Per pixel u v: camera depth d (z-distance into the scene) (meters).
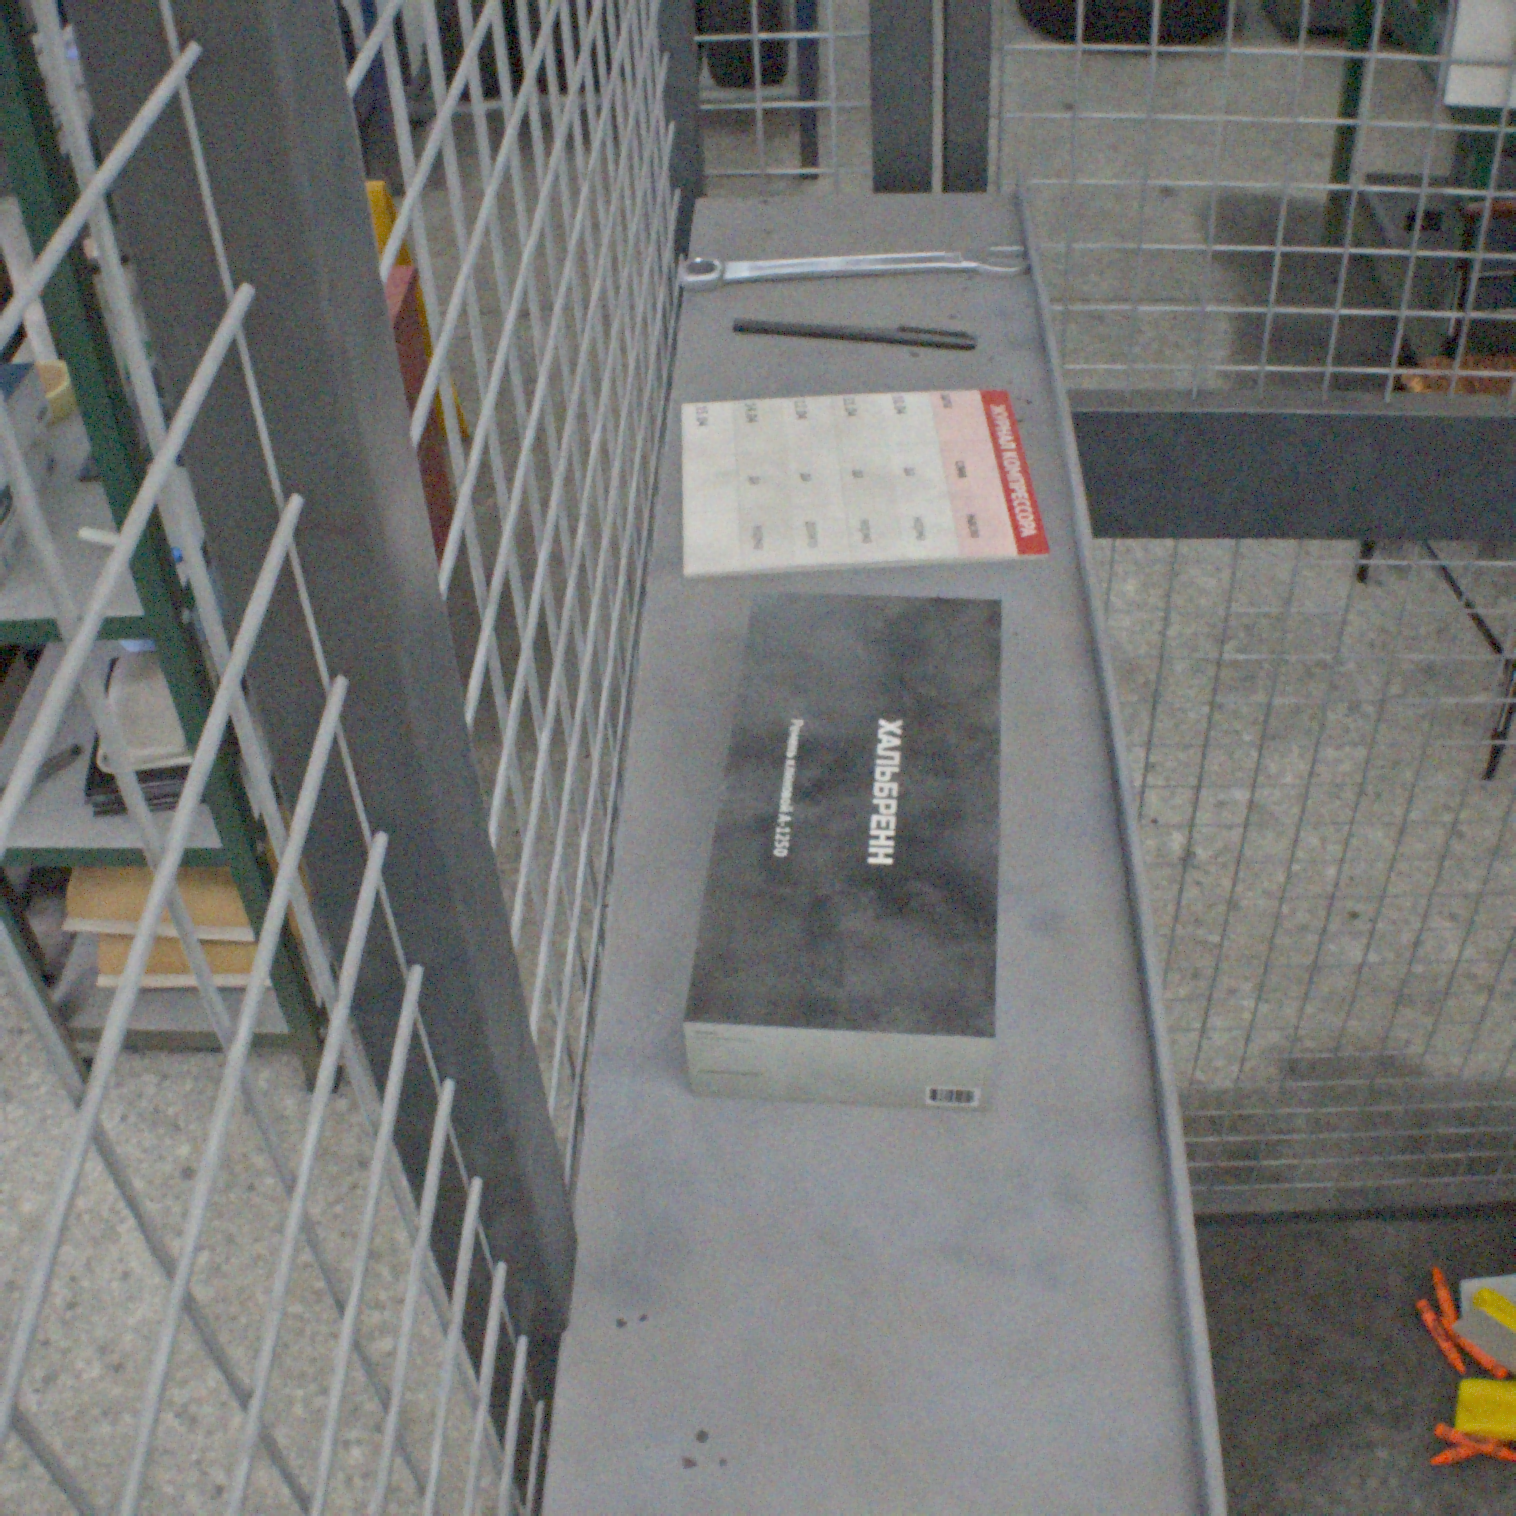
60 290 1.554
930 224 1.154
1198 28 4.568
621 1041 0.705
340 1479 1.976
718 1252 0.636
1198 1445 0.562
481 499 3.288
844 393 1.015
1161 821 2.634
